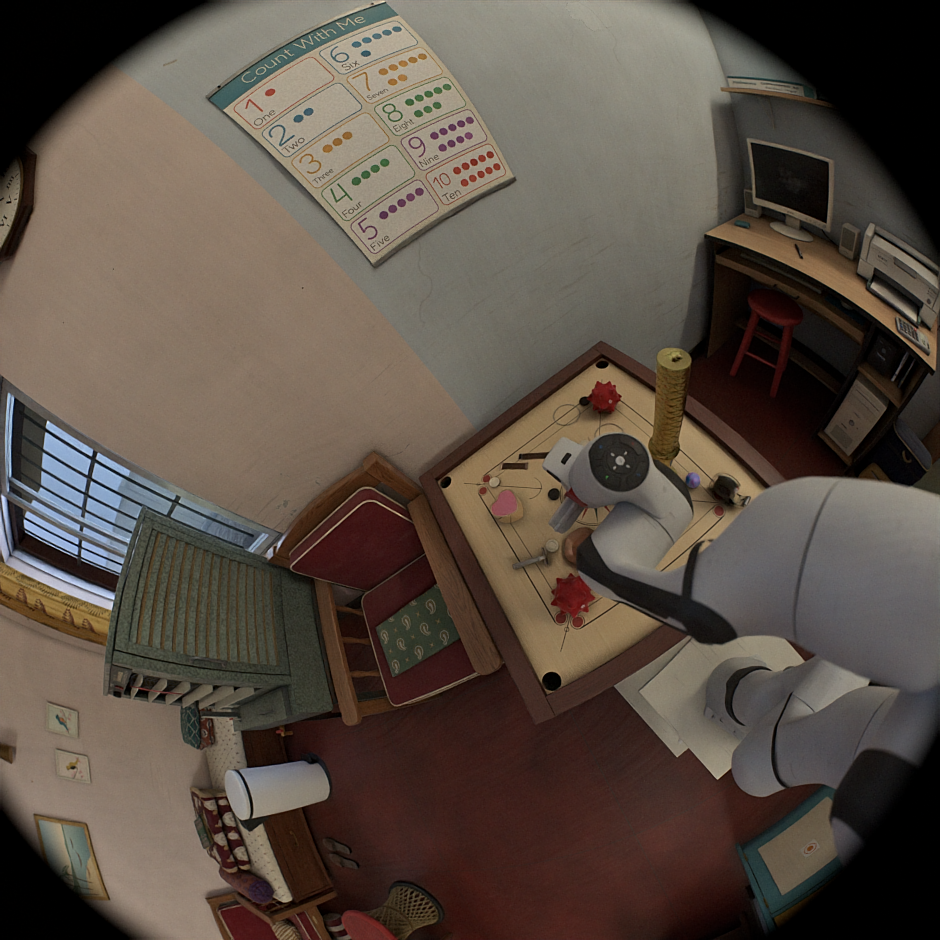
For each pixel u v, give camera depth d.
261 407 0.663
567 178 0.459
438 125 0.313
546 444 0.787
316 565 0.950
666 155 0.382
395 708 0.918
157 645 0.461
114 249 0.220
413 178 0.402
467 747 1.010
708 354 1.108
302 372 0.649
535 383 0.959
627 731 0.751
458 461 0.910
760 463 0.433
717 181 0.431
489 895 0.527
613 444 0.291
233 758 1.095
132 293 0.312
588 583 0.336
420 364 0.764
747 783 0.123
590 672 0.483
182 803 0.795
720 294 0.822
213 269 0.386
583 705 0.887
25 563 0.446
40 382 0.249
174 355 0.462
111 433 0.470
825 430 0.594
